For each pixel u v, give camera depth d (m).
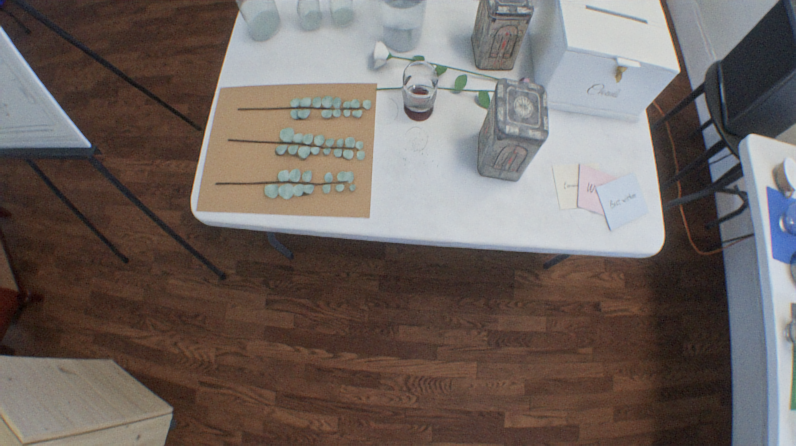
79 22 1.969
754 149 0.830
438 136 0.837
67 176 1.645
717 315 1.406
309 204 0.797
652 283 1.461
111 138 1.697
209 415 1.342
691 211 1.548
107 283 1.486
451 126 0.843
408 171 0.815
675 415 1.299
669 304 1.432
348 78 0.882
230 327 1.441
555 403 1.345
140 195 1.604
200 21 1.886
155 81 1.784
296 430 1.333
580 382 1.363
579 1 0.699
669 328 1.404
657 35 0.680
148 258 1.520
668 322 1.411
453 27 0.922
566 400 1.346
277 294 1.478
